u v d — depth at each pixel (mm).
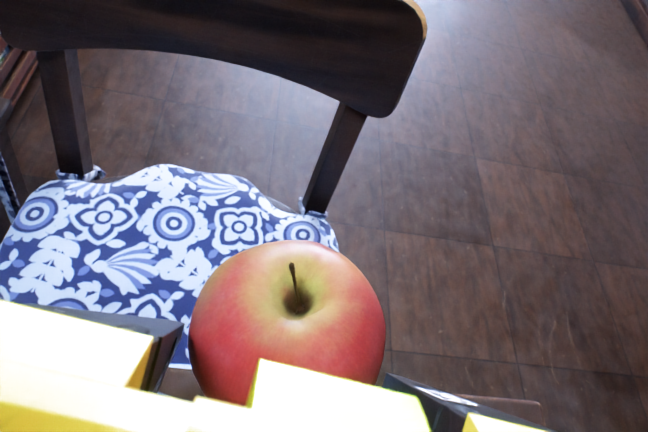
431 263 1297
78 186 660
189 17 566
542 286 1339
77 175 679
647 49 2272
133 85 1413
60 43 550
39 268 578
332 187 721
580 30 2227
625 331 1316
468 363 1157
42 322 100
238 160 1345
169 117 1376
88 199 644
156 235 638
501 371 1165
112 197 653
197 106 1424
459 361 1154
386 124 1567
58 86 597
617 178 1680
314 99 1556
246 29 577
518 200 1508
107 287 583
